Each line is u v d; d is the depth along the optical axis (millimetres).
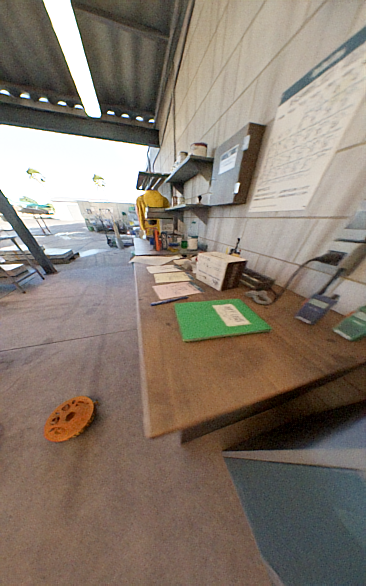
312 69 446
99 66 1436
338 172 440
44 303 1915
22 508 575
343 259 424
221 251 1141
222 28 724
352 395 520
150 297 570
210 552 507
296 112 505
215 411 236
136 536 530
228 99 777
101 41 1245
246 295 576
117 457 703
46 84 1584
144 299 555
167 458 703
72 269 3169
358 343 377
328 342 377
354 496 171
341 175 436
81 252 4664
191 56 1004
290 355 338
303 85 473
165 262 1020
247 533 539
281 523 327
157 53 1324
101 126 1894
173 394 257
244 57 647
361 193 406
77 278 2710
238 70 687
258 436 682
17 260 3222
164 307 508
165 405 242
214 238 1202
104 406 890
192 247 1355
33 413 851
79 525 546
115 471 664
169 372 294
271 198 655
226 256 623
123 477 649
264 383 278
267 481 348
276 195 631
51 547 509
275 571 403
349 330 379
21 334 1410
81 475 651
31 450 717
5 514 562
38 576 467
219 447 741
